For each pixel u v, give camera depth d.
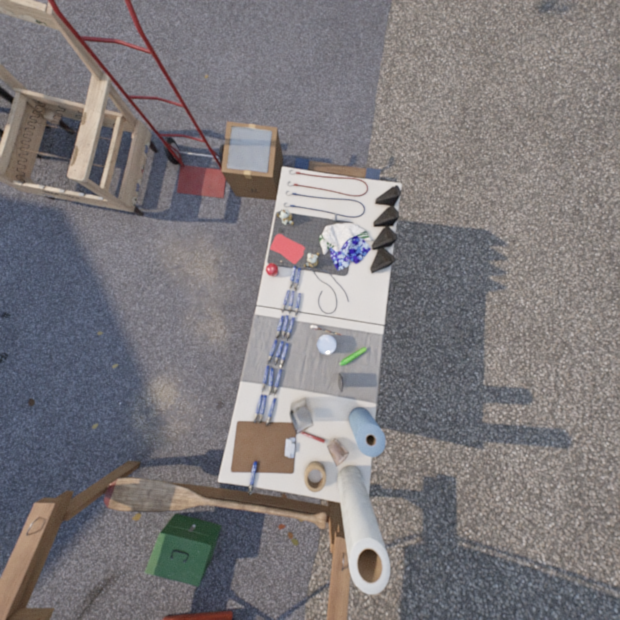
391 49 2.615
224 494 1.769
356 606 1.910
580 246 2.304
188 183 2.397
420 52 2.607
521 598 1.926
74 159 1.813
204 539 1.840
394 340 2.178
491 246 2.308
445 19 2.652
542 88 2.534
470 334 2.187
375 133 2.488
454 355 2.159
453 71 2.574
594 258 2.287
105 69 1.646
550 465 2.041
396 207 1.575
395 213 1.445
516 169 2.419
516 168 2.421
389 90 2.553
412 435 2.063
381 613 1.905
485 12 2.655
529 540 1.971
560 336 2.186
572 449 2.059
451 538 1.966
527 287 2.250
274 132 2.105
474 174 2.416
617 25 2.607
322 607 1.909
